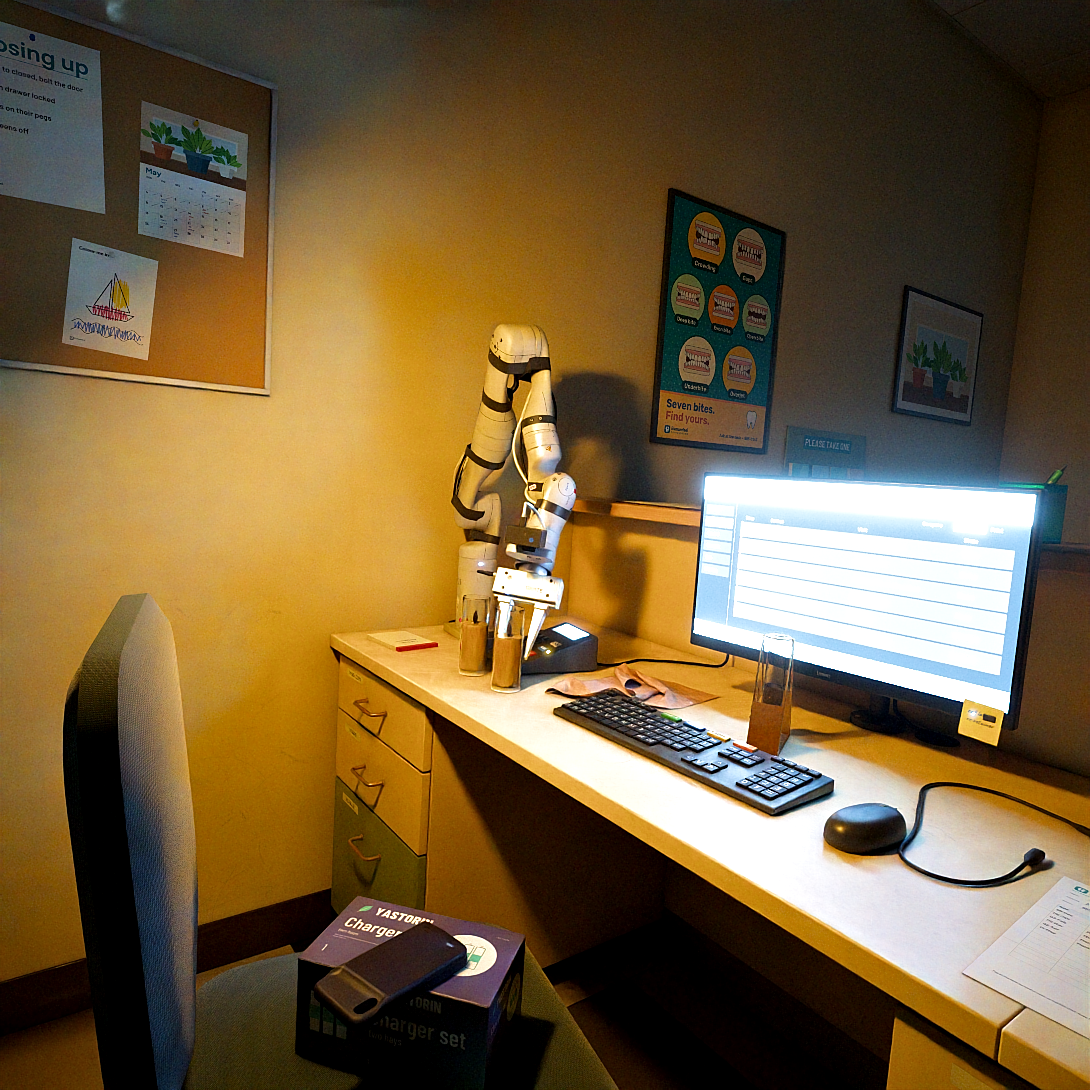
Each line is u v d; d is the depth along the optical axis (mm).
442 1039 770
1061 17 2872
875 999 1398
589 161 2013
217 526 1567
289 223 1581
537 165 1919
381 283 1714
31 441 1363
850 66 2613
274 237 1567
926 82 2896
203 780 1611
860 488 1137
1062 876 817
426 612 1882
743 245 2381
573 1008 1613
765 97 2382
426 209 1757
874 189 2779
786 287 2550
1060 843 897
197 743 1594
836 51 2560
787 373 2607
